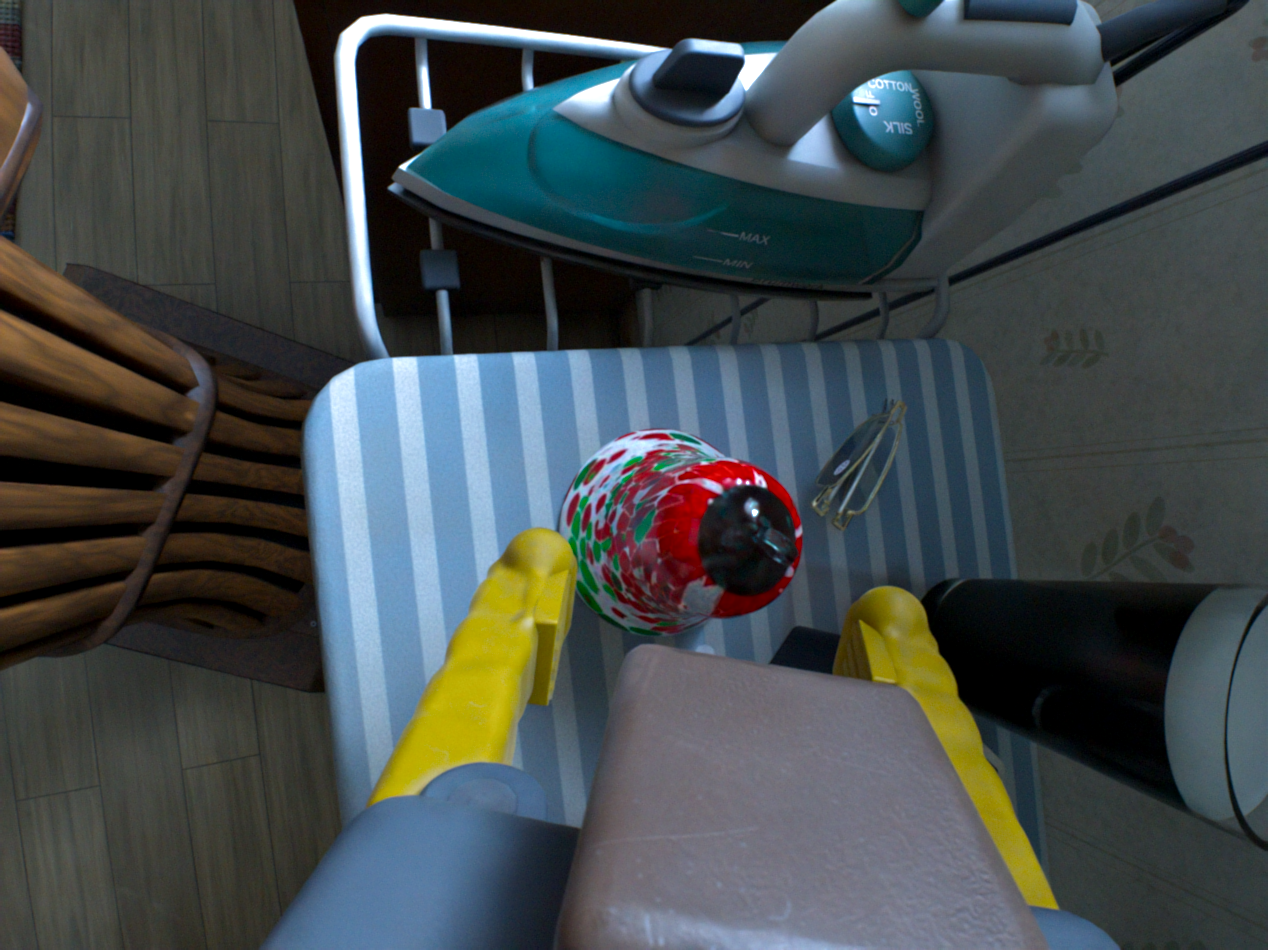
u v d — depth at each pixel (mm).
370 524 242
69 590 392
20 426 281
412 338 1068
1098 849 405
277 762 954
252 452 671
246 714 944
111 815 873
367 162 578
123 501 411
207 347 848
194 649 818
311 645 867
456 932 54
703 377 295
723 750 52
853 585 315
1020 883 85
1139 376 358
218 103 988
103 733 879
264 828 940
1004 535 352
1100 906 406
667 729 53
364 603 239
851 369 324
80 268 811
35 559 330
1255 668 221
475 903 57
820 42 202
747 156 241
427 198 257
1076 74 220
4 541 332
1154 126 334
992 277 445
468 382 258
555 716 261
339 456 240
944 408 344
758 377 305
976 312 461
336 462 239
